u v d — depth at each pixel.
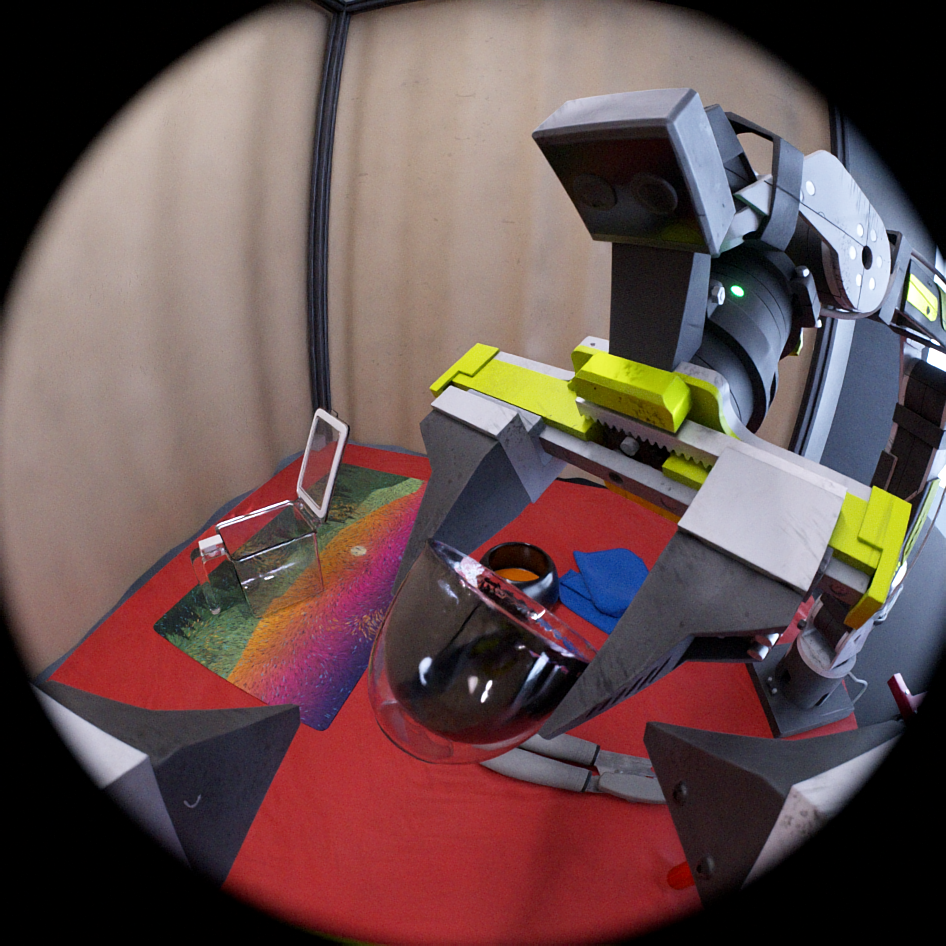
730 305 0.127
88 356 0.389
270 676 0.426
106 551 0.453
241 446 0.736
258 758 0.070
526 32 0.533
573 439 0.152
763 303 0.135
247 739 0.068
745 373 0.127
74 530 0.390
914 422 0.242
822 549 0.079
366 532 0.694
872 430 1.490
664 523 0.767
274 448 0.856
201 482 0.657
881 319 0.150
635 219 0.102
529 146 0.644
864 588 0.078
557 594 0.559
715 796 0.055
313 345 0.870
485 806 0.319
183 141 0.415
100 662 0.367
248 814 0.060
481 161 0.676
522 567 0.624
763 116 0.486
